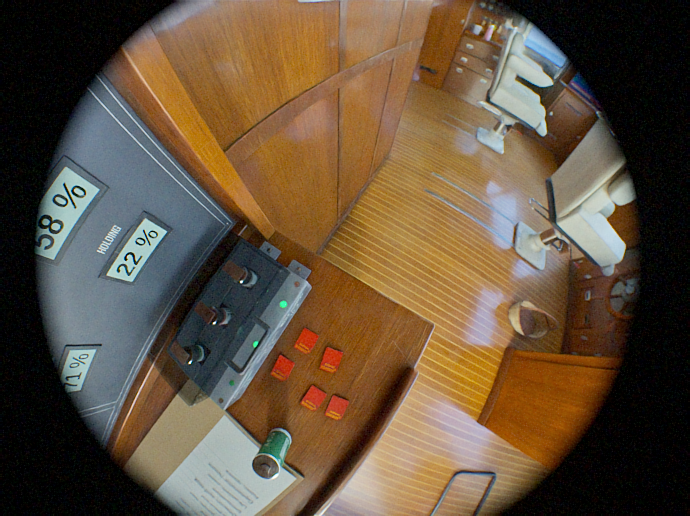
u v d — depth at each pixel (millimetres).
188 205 172
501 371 930
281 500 154
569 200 675
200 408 194
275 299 213
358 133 736
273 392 212
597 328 734
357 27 317
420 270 1201
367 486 731
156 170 121
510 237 1304
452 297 1138
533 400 612
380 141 1092
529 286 1157
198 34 125
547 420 477
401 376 221
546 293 1134
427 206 1377
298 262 274
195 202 178
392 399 202
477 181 1501
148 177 118
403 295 1145
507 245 1277
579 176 605
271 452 146
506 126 1473
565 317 1055
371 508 667
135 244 131
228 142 274
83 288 93
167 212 152
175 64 130
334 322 246
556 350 969
